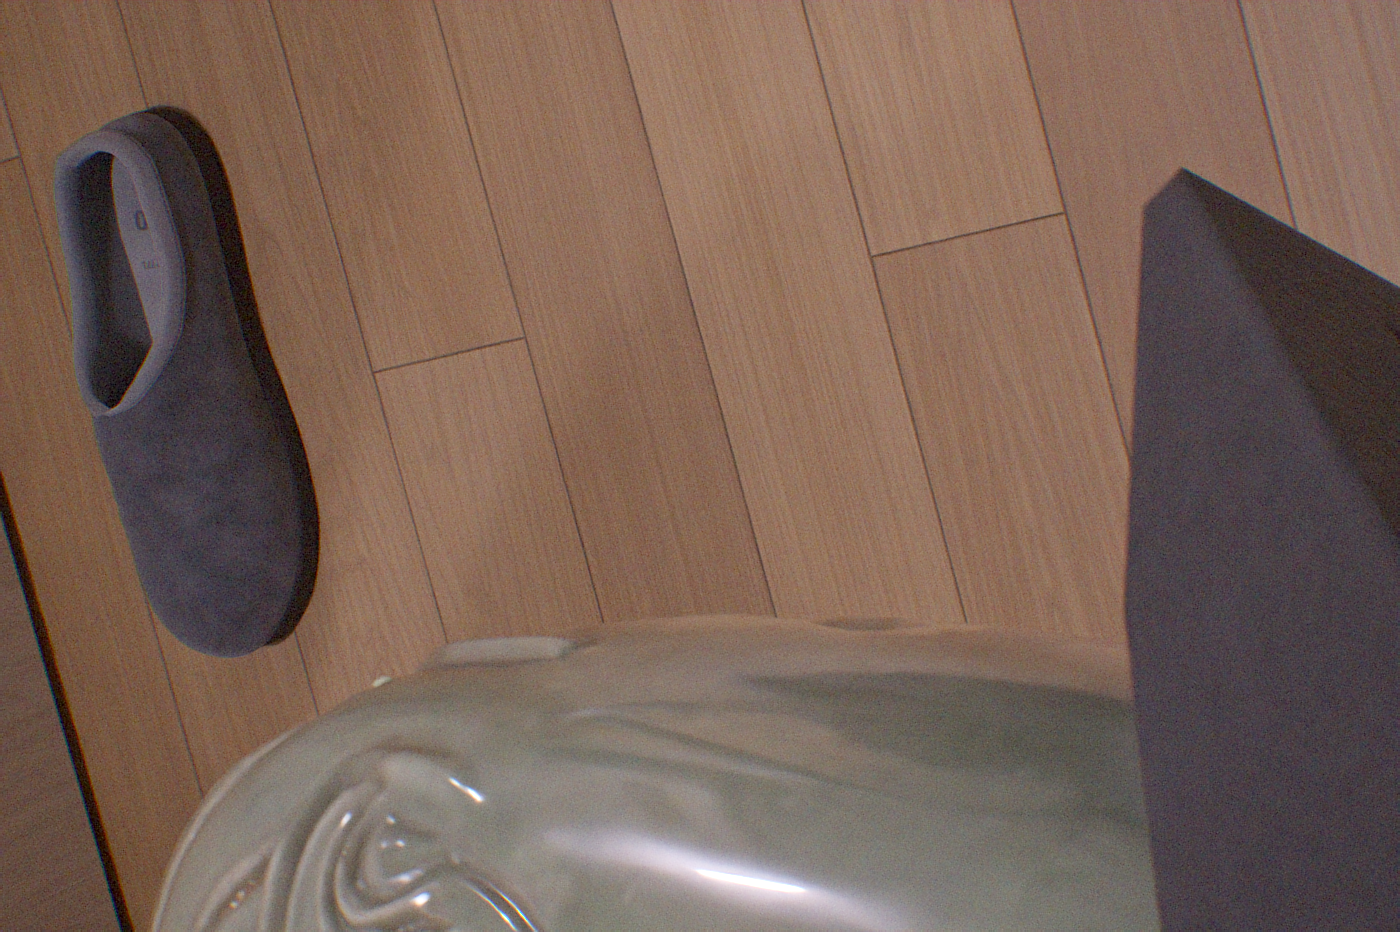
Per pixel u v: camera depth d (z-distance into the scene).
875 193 1.478
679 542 1.589
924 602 1.513
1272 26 1.346
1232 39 1.358
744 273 1.530
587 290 1.587
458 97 1.606
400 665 1.716
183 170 1.684
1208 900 0.062
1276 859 0.061
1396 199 1.332
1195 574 0.070
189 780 1.831
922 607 1.515
